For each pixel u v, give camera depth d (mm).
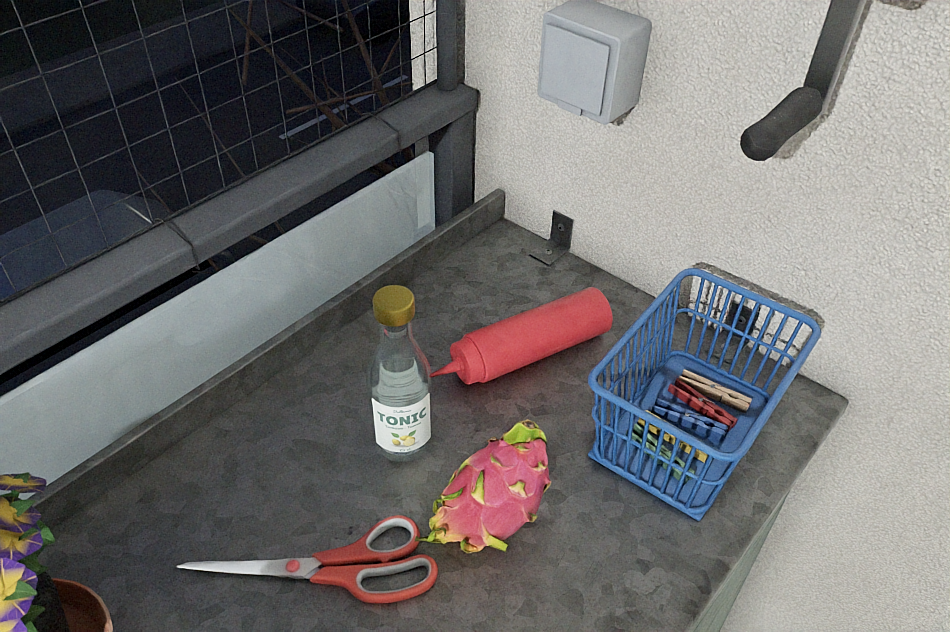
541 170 951
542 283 941
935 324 722
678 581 673
